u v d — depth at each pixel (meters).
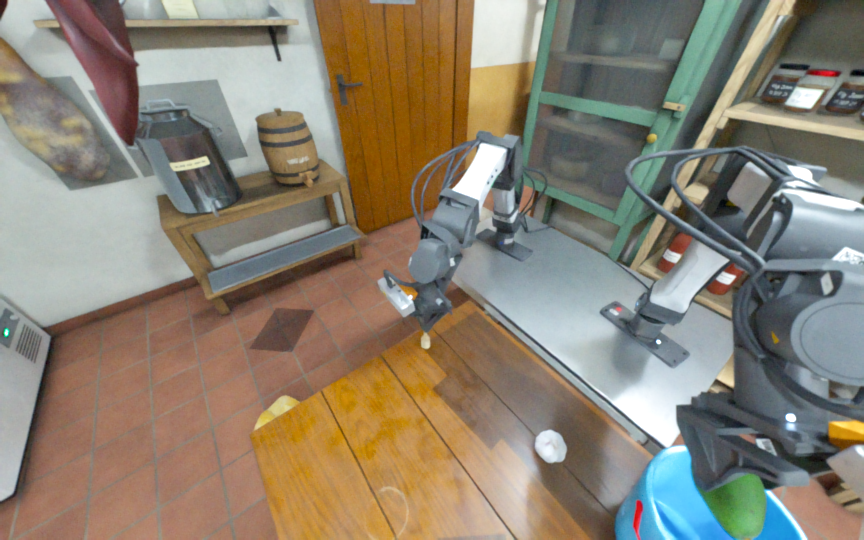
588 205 1.340
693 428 0.318
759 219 0.306
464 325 0.765
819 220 0.245
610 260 0.986
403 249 2.319
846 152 1.009
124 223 1.629
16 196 1.356
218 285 1.555
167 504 1.109
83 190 1.474
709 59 0.889
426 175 2.539
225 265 2.056
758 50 0.856
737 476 0.273
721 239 0.463
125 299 1.805
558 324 0.781
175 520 1.074
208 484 1.157
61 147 1.267
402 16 1.813
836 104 0.877
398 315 1.811
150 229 1.710
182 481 1.164
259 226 2.069
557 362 0.716
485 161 0.608
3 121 1.237
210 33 1.471
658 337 0.739
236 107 1.673
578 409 0.603
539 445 0.525
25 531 1.049
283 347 1.633
